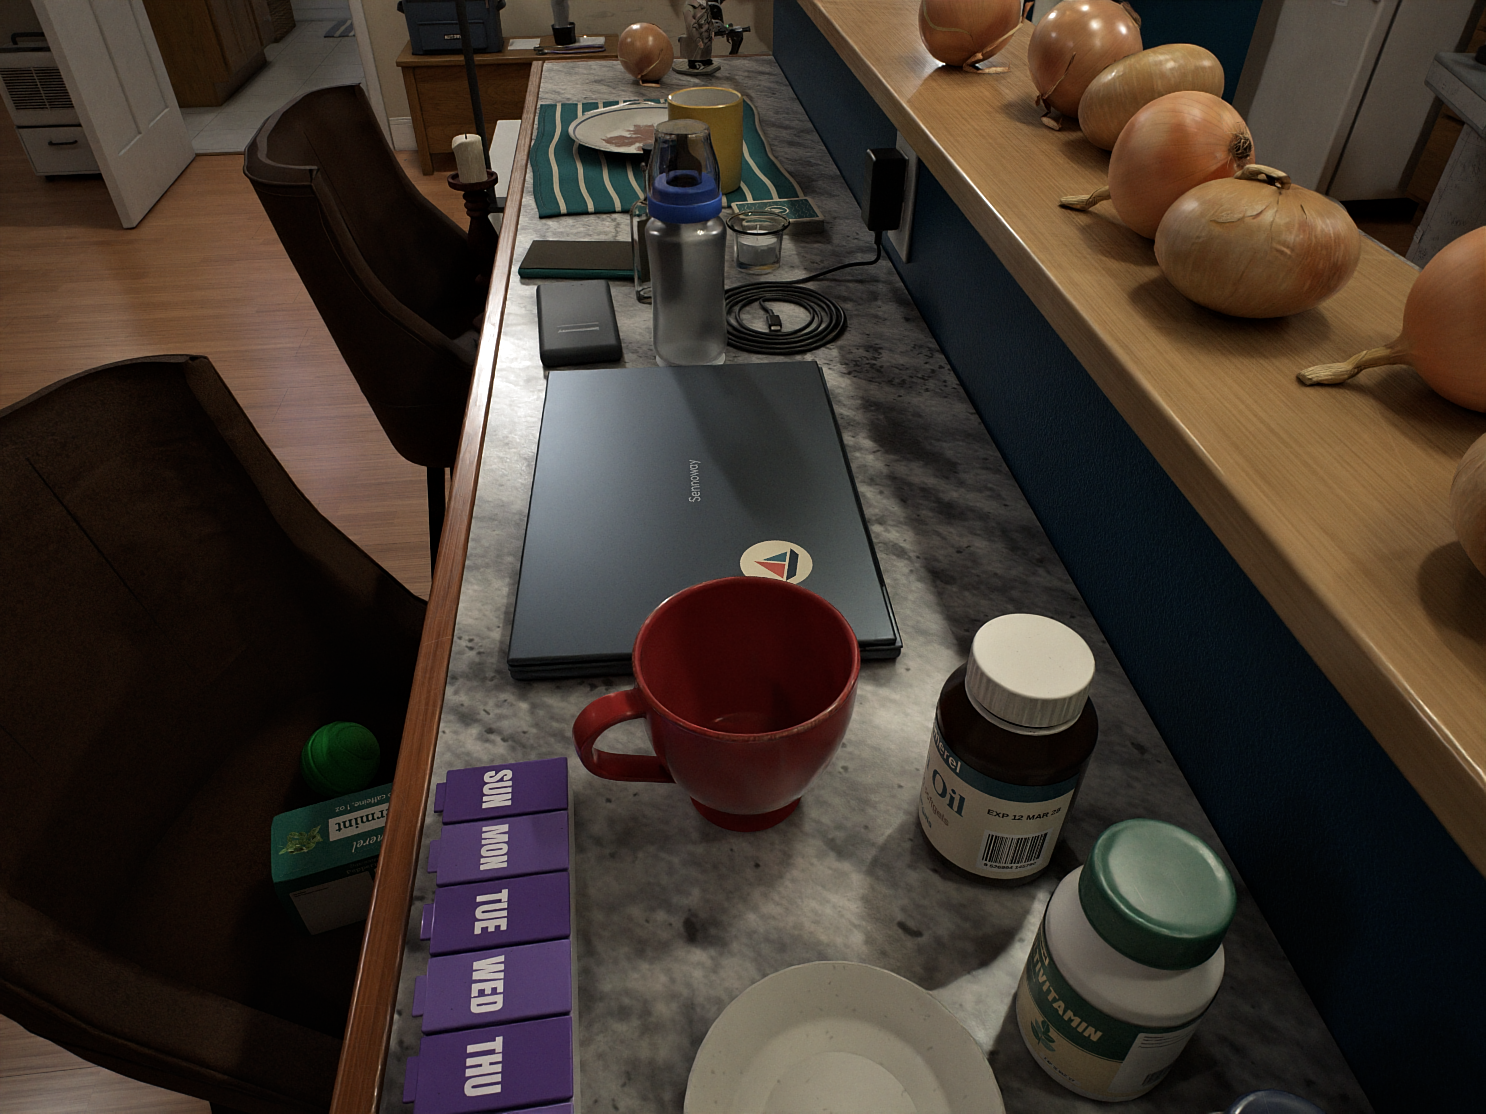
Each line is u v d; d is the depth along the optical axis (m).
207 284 3.388
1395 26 3.344
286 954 0.749
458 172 1.407
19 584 0.722
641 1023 0.398
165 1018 0.642
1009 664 0.387
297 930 0.748
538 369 0.813
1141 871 0.327
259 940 0.758
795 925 0.430
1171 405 0.421
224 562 0.869
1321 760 0.390
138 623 0.809
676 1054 0.388
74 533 0.761
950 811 0.424
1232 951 0.421
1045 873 0.450
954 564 0.619
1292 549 0.346
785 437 0.697
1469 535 0.311
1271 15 3.849
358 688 0.969
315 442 2.620
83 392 0.769
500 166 2.206
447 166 4.324
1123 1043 0.340
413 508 2.392
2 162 4.384
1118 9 0.691
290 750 0.900
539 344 0.822
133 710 0.803
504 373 0.808
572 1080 0.353
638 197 1.111
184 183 4.167
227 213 3.899
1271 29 3.855
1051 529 0.637
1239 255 0.443
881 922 0.431
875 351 0.835
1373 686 0.307
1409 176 3.696
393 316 1.229
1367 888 0.369
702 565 0.589
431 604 0.591
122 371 0.781
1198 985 0.328
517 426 0.745
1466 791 0.274
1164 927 0.312
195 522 0.845
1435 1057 0.342
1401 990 0.356
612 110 1.311
